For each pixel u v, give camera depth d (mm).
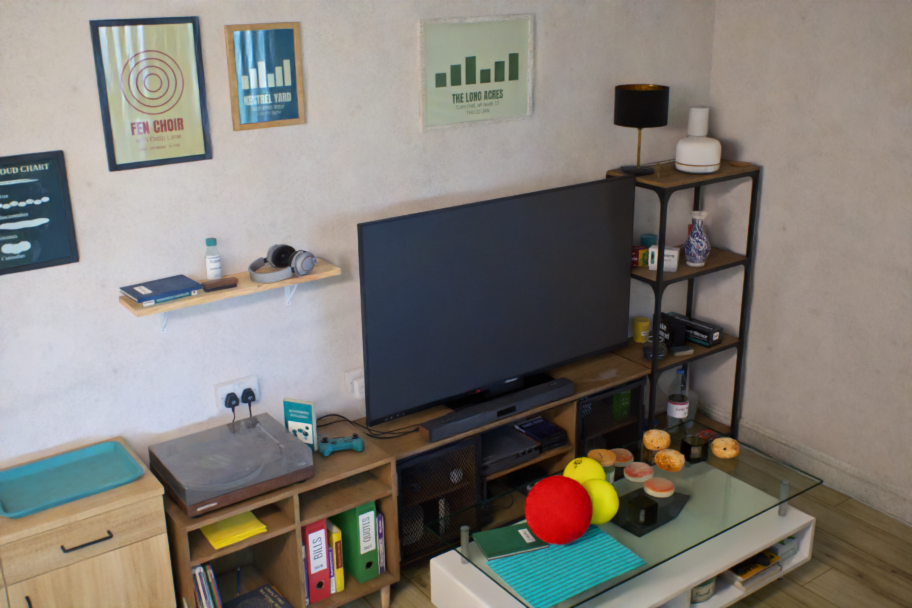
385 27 3345
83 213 2908
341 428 3481
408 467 3817
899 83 3665
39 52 2722
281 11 3109
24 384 2937
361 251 3257
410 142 3527
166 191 3041
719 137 4409
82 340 3007
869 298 3950
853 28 3772
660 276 3987
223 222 3180
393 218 3301
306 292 3434
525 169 3882
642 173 4013
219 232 3181
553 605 2811
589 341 4032
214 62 3024
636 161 4243
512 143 3808
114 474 2892
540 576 2942
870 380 4022
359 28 3287
